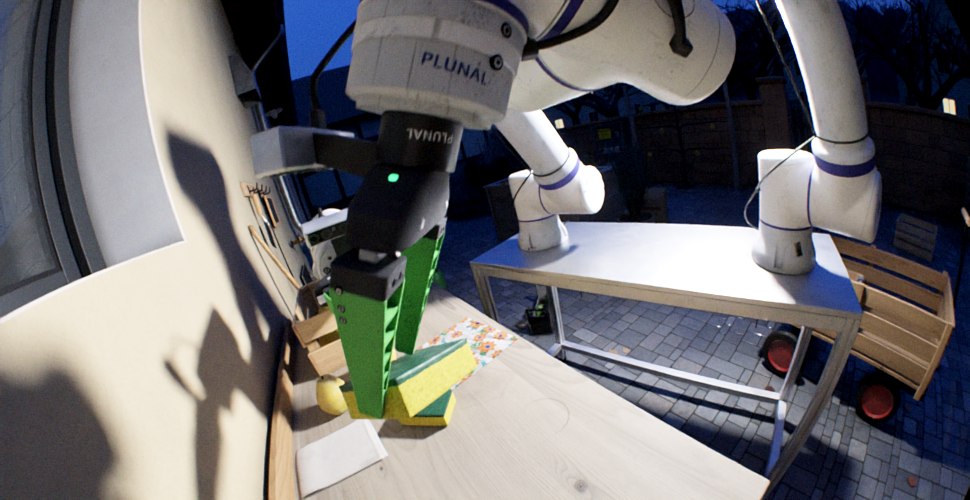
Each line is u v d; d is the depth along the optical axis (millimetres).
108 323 210
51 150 236
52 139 231
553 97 268
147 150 424
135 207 434
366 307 139
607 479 341
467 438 489
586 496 329
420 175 151
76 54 228
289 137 146
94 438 124
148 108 402
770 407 890
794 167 425
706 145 3860
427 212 166
